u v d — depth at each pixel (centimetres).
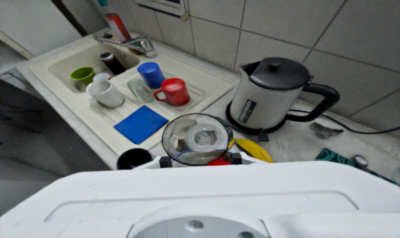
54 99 63.0
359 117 44.0
